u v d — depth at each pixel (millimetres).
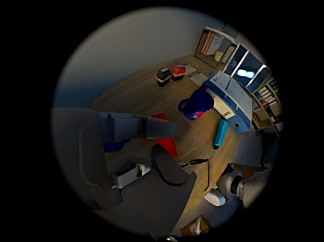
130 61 288
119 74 304
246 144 1070
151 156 57
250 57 218
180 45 380
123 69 298
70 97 175
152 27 193
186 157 232
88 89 230
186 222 559
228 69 352
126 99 288
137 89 312
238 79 366
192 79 372
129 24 136
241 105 247
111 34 132
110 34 130
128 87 313
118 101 282
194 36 353
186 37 336
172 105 297
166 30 237
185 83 354
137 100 291
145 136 69
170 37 289
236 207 603
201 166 224
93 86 242
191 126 273
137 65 335
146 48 280
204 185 199
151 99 298
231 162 931
